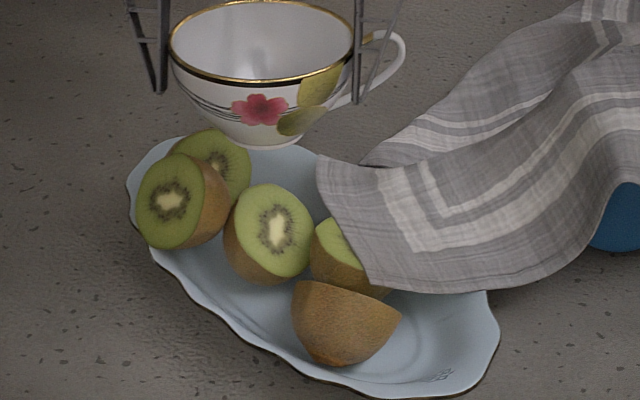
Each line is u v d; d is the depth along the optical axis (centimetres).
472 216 91.7
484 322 85.7
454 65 111.1
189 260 93.1
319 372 82.5
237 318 89.1
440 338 87.5
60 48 112.8
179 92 108.5
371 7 117.2
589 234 87.4
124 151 103.1
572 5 116.0
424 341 87.9
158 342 89.0
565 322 90.2
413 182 93.7
